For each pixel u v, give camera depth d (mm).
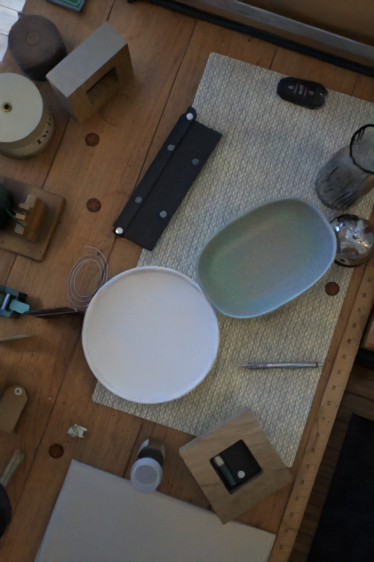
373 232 1042
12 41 1040
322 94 1104
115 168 1096
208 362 1052
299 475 1044
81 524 1032
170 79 1111
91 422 1055
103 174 1095
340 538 1906
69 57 988
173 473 1048
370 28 967
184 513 1034
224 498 984
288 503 1040
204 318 1059
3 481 1033
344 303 1074
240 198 1086
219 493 985
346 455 1929
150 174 1080
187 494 1044
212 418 1051
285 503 1043
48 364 1064
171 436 1053
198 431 1049
